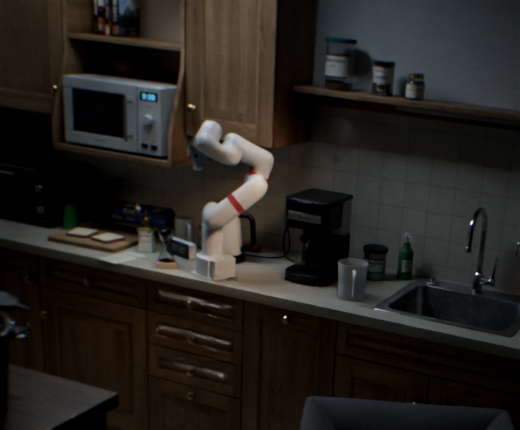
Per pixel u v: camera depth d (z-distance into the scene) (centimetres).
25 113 423.0
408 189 362.4
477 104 342.5
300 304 326.1
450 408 294.0
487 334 310.4
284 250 380.9
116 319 366.0
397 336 319.6
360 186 369.9
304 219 337.7
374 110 356.6
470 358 312.4
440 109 329.1
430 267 369.1
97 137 363.0
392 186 364.6
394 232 370.4
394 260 374.2
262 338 342.6
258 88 338.4
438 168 355.0
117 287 360.8
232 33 335.7
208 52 342.2
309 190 353.8
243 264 365.5
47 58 370.9
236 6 331.8
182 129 354.6
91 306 368.7
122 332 366.8
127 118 354.9
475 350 305.5
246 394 352.5
